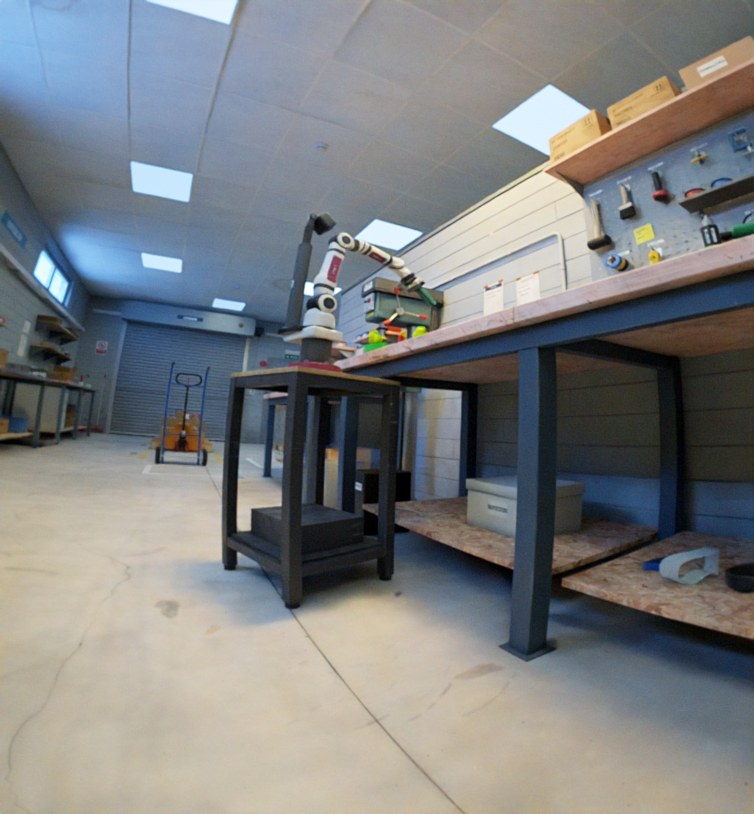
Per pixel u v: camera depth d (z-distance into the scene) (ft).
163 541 4.245
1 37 4.499
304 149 9.677
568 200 6.001
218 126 8.444
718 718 1.399
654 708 1.589
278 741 1.334
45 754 0.863
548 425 2.798
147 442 18.191
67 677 1.422
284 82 7.221
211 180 10.804
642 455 4.390
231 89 7.255
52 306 15.028
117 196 11.096
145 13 4.917
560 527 3.896
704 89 3.514
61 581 2.567
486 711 1.701
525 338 2.971
